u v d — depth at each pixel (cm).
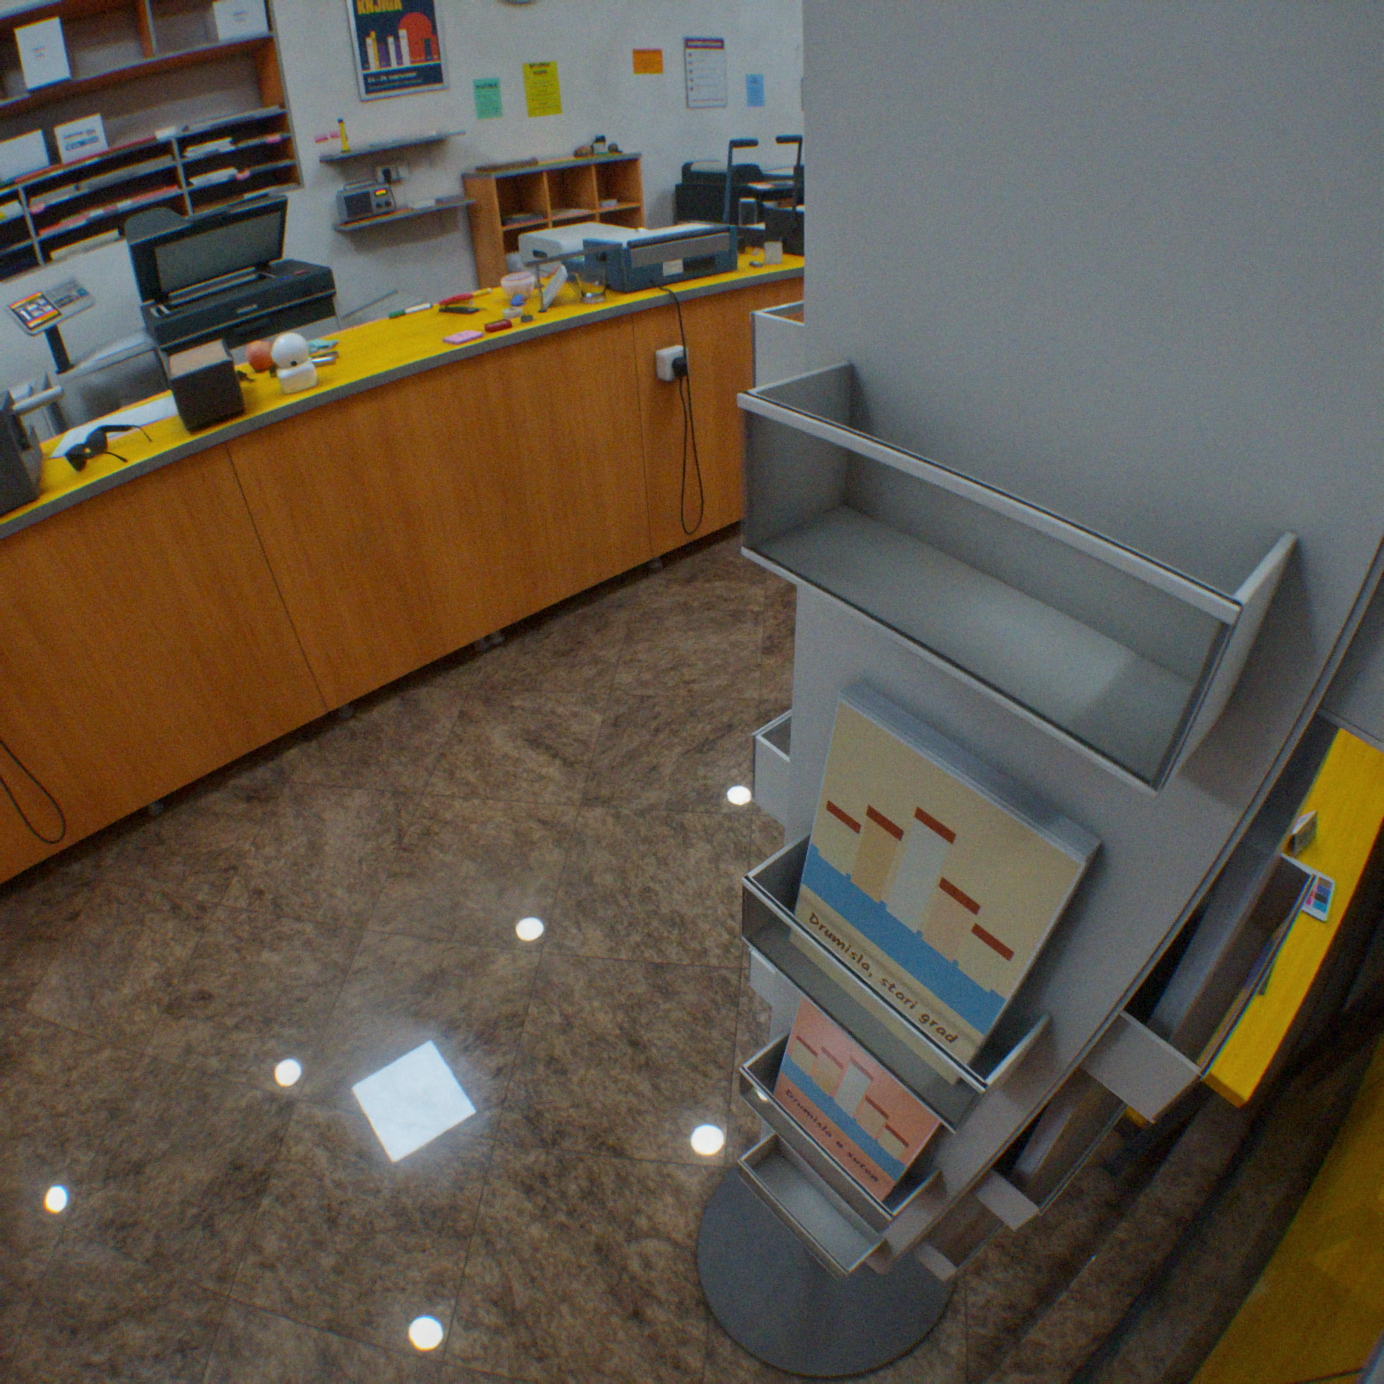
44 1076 128.1
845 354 23.4
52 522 137.2
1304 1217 81.4
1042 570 21.2
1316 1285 62.7
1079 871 23.0
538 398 200.9
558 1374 93.8
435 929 160.4
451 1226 112.6
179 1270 101.8
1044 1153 39.7
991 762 26.1
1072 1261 100.5
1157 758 16.7
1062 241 16.2
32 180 232.9
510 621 231.4
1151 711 17.9
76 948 154.1
